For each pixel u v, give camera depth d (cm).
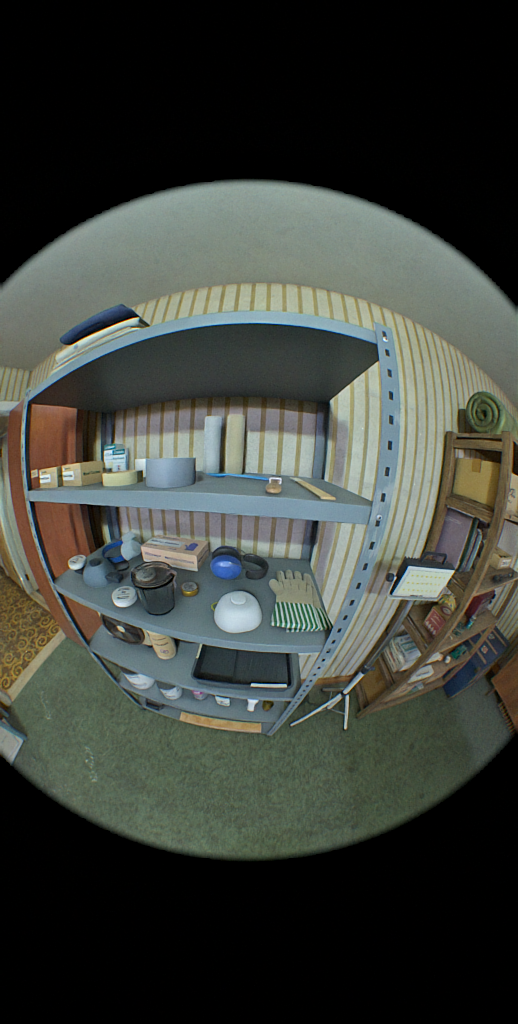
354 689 99.2
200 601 49.4
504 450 22.0
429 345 38.8
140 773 29.8
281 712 62.6
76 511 63.4
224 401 61.4
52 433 53.0
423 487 62.7
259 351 27.8
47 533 70.6
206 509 28.4
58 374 21.4
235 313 18.3
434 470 59.5
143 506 29.2
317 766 44.9
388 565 75.4
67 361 25.7
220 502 27.9
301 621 40.8
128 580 53.4
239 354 29.3
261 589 56.3
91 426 66.7
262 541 76.7
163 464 29.9
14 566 123.0
